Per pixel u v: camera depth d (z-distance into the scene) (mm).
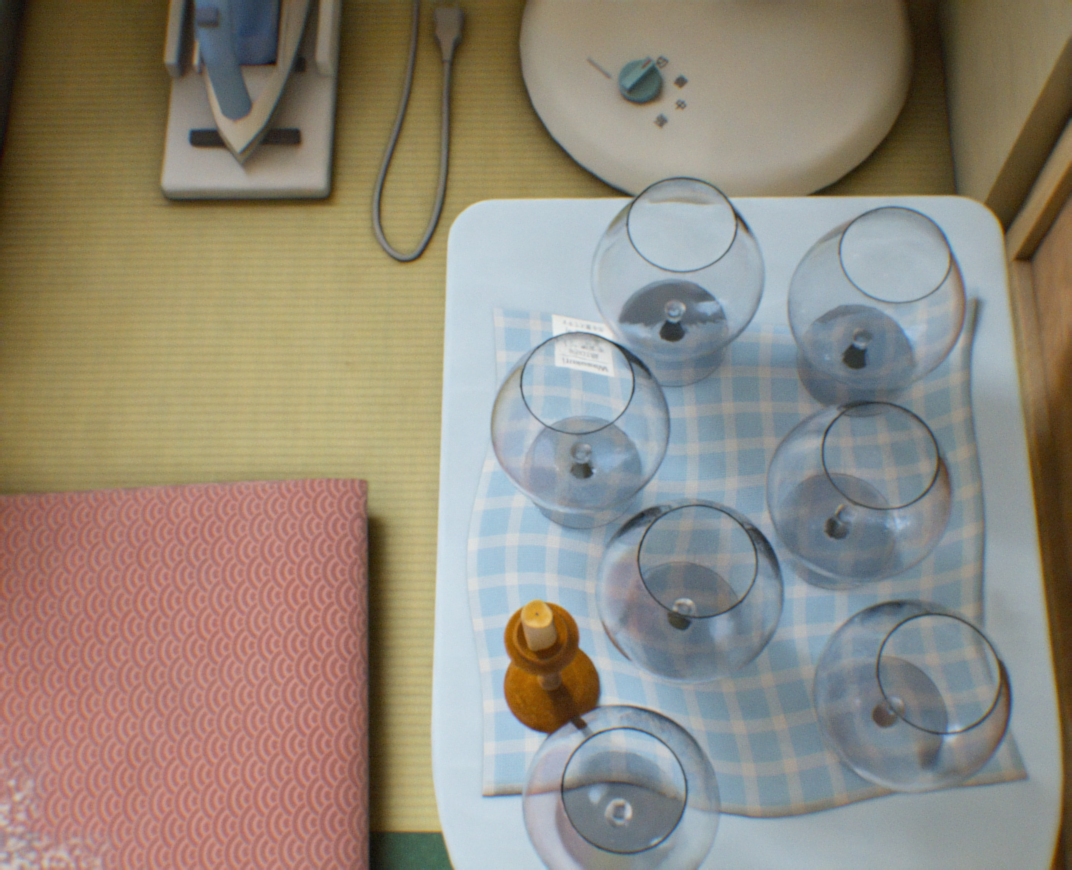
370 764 1130
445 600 948
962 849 884
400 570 1183
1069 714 1083
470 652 935
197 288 1278
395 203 1302
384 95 1342
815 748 906
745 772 902
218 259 1288
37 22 1382
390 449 1220
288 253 1288
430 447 1220
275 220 1300
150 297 1277
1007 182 1173
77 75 1360
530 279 1027
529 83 1321
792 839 889
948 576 942
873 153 1306
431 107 1336
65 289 1282
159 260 1289
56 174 1323
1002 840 885
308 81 1322
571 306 1019
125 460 1224
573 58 1300
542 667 790
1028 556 946
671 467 974
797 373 994
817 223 1036
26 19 1384
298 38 1309
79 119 1343
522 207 1047
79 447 1229
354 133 1329
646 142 1269
